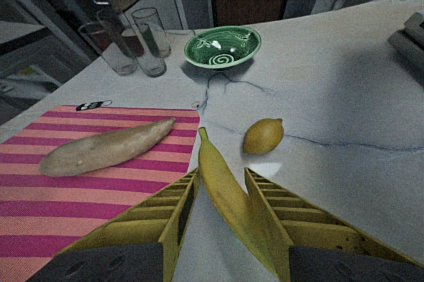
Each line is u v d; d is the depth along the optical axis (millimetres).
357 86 269
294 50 364
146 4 964
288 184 187
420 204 169
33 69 478
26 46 469
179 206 78
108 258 53
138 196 199
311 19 436
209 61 367
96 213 195
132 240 68
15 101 452
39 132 294
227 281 147
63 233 188
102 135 202
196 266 155
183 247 164
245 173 138
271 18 2095
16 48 455
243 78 328
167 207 79
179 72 376
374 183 181
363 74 284
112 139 198
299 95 275
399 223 161
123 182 213
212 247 161
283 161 205
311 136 223
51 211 205
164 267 59
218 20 2203
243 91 303
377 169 189
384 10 393
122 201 198
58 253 58
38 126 303
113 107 317
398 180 181
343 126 227
